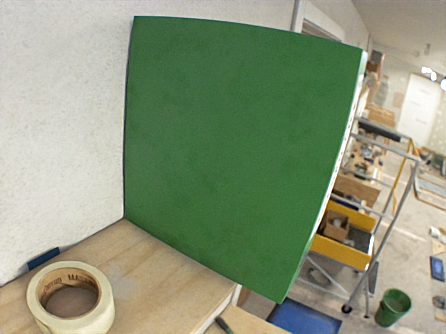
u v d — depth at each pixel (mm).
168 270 397
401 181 5108
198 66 322
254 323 1255
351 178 2690
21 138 282
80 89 333
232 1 536
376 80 4382
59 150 337
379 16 1795
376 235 3362
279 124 294
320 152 279
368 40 3187
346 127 272
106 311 277
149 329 302
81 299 318
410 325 2035
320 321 2130
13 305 274
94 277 315
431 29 1474
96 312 271
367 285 2084
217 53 305
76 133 352
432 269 2723
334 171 295
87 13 295
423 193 4752
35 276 290
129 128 412
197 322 324
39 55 265
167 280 379
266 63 280
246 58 290
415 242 3275
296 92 274
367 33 2950
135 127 405
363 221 2544
